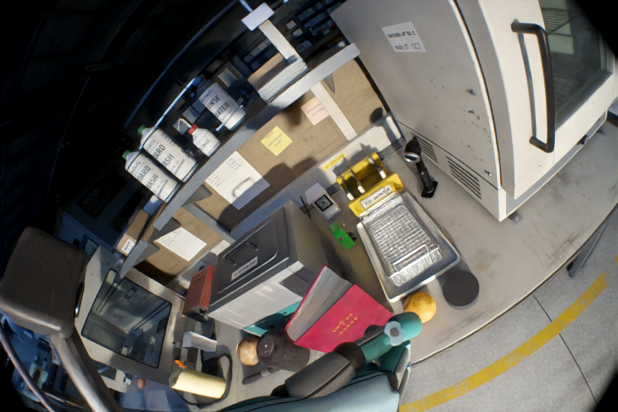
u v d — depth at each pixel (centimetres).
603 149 27.6
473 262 43.7
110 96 336.9
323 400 9.0
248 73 500.7
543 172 29.0
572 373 45.2
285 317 60.0
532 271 32.9
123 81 314.9
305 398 9.2
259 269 51.7
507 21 14.1
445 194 59.6
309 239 59.2
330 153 93.2
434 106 41.2
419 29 26.1
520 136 23.8
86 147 399.8
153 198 101.1
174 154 62.4
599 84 17.8
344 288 37.6
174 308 106.7
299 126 84.5
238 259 60.9
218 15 212.7
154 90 471.1
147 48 329.2
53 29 90.7
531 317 77.1
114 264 88.5
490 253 41.9
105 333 209.5
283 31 415.6
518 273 35.0
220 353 76.4
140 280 97.8
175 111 520.6
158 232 87.0
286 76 53.7
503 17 13.8
